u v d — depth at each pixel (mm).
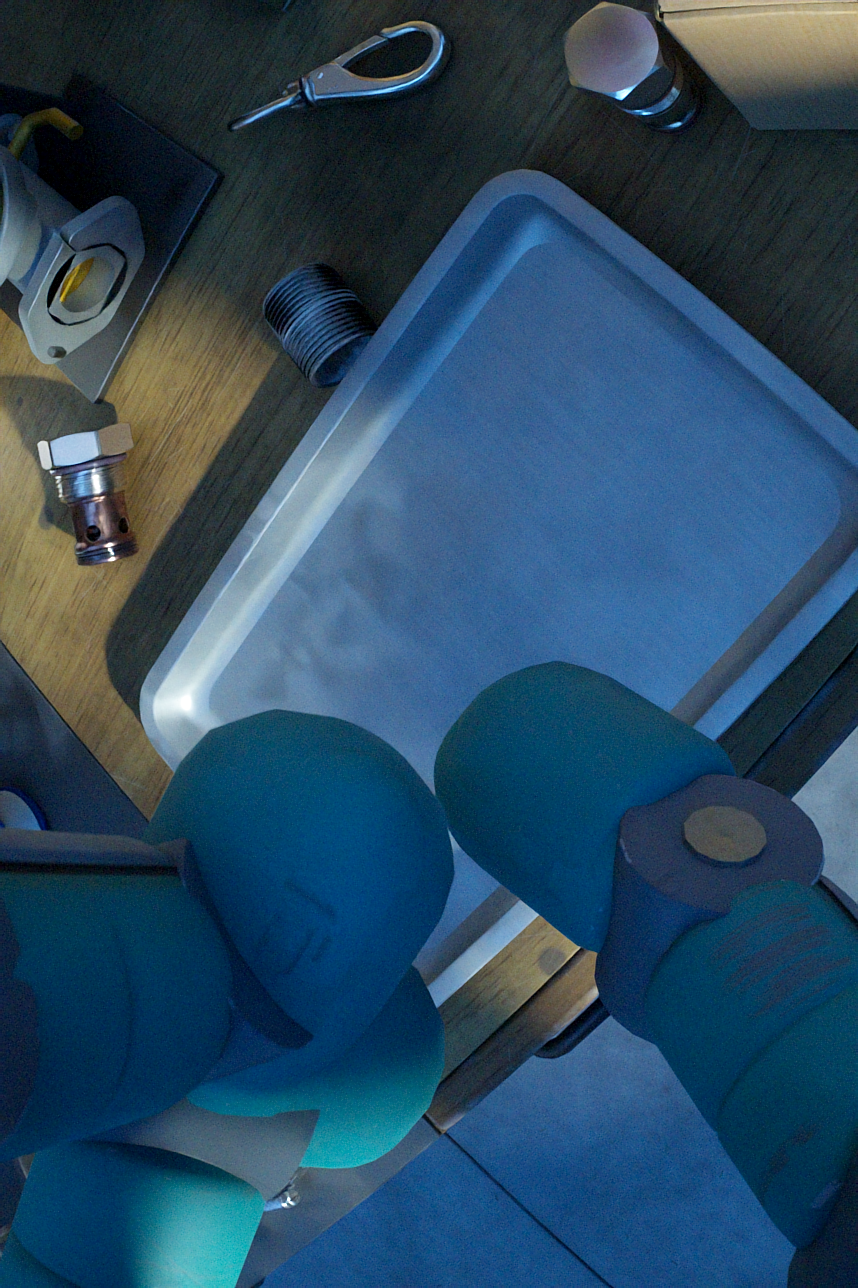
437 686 423
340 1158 80
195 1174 70
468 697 417
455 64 388
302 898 66
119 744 518
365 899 67
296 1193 491
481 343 395
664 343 362
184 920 62
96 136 475
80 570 517
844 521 339
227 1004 63
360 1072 76
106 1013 51
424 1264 1626
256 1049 65
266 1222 521
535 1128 1485
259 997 66
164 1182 69
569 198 350
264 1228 522
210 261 456
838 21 230
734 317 352
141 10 460
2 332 528
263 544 436
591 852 85
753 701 343
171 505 483
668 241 359
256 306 447
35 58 499
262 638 462
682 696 375
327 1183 494
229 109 442
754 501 354
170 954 58
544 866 88
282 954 67
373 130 409
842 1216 57
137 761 514
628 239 342
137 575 498
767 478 350
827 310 335
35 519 529
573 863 86
